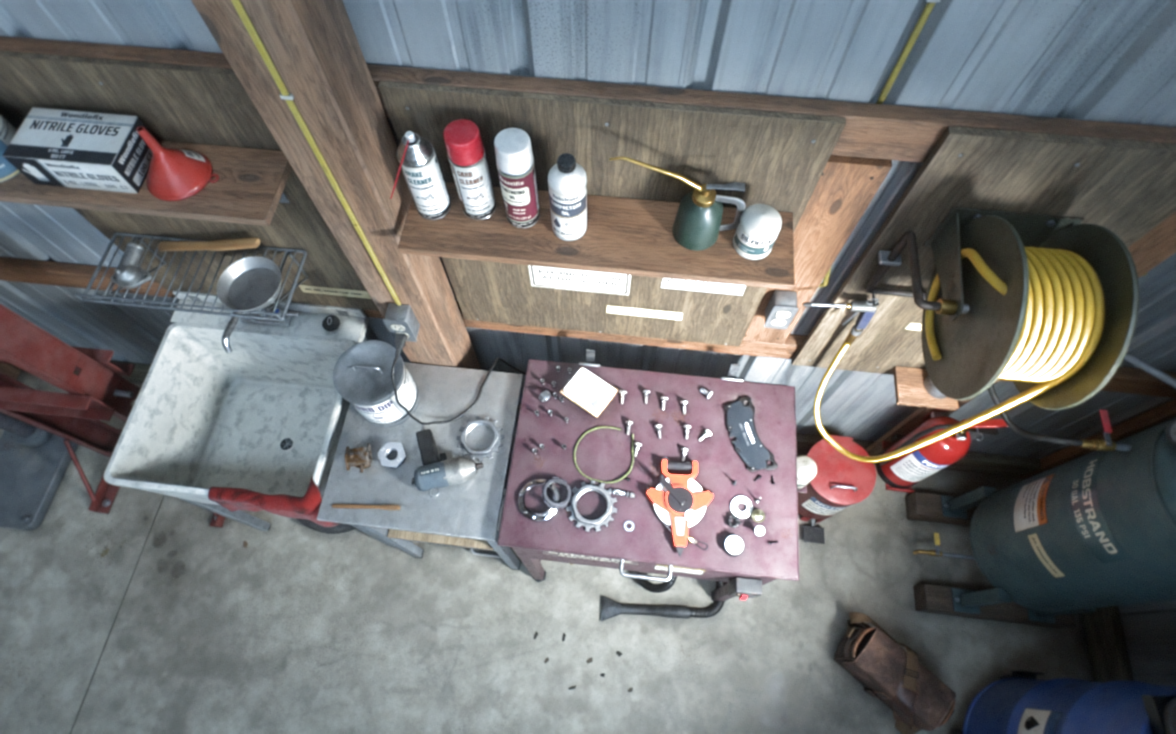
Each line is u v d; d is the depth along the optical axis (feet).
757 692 7.359
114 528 8.194
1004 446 7.772
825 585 7.839
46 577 7.950
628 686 7.395
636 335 5.898
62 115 3.946
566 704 7.324
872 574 7.888
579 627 7.662
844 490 7.151
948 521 8.016
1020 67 3.192
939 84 3.333
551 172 3.623
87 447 7.960
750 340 5.829
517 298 5.532
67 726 7.271
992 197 3.767
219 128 4.022
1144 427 6.530
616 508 5.289
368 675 7.464
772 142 3.599
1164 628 6.660
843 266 4.872
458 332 5.973
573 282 5.187
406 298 4.910
